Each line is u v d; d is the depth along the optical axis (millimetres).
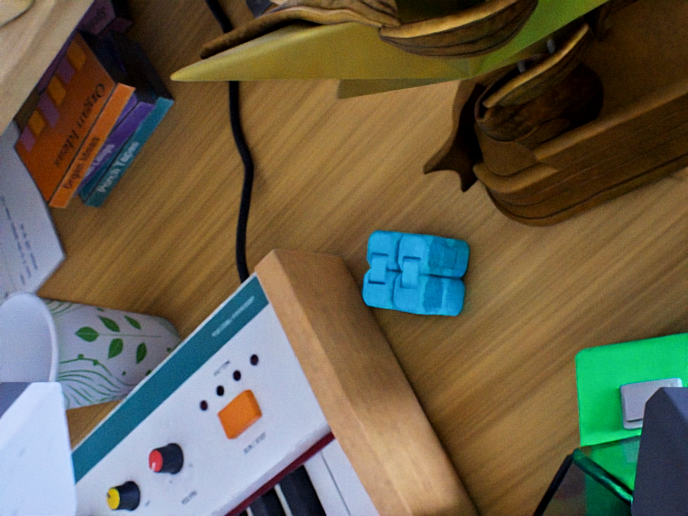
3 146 799
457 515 464
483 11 267
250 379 508
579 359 416
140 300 673
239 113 623
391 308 488
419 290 471
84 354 568
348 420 460
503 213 478
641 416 383
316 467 496
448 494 470
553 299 468
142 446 561
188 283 642
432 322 513
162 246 662
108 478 579
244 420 501
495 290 490
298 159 586
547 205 453
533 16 312
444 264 482
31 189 767
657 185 440
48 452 114
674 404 110
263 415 500
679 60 393
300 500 486
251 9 621
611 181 436
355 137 558
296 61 316
